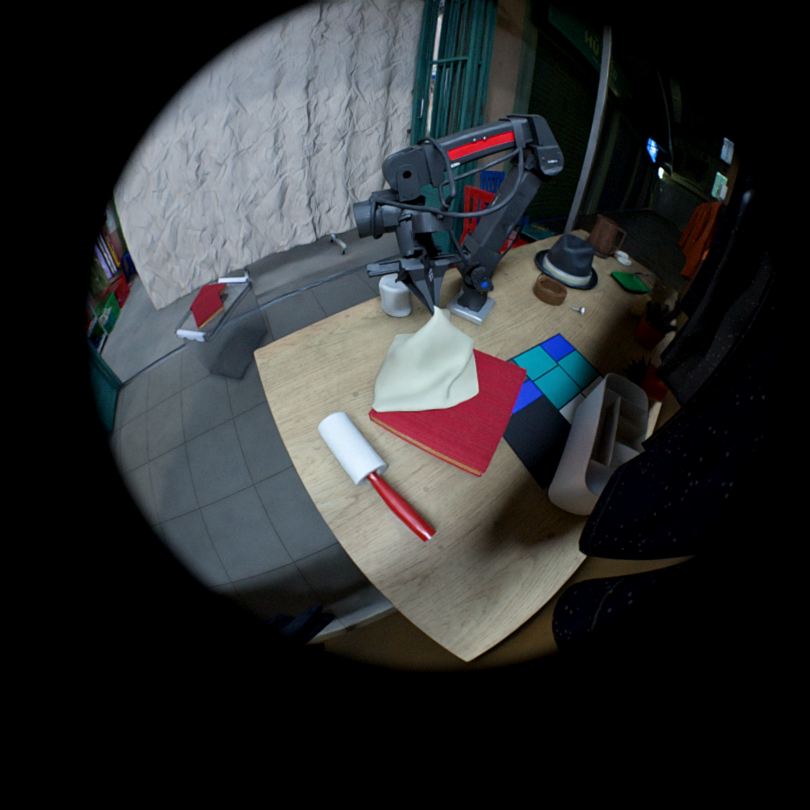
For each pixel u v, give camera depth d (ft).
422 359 1.306
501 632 0.443
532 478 1.060
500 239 1.496
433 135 5.225
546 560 0.726
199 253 3.763
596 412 1.018
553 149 1.068
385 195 1.148
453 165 1.095
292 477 2.789
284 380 1.342
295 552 1.973
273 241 5.068
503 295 2.149
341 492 0.944
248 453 2.861
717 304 0.479
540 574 0.673
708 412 0.248
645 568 0.339
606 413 1.099
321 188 5.100
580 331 1.904
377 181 5.845
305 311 5.301
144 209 2.116
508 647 0.346
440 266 1.223
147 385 2.977
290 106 3.201
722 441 0.174
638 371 1.409
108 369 2.112
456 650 0.371
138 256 2.455
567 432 1.244
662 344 1.894
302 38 1.995
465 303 1.850
